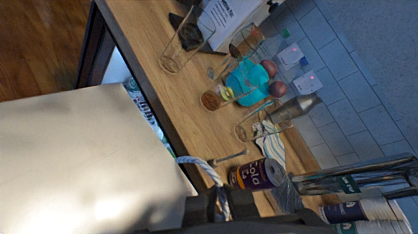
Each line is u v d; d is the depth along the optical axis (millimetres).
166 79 390
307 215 116
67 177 168
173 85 398
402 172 403
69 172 171
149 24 441
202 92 470
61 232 149
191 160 235
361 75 591
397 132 576
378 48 555
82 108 206
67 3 1323
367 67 582
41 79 977
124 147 220
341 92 637
